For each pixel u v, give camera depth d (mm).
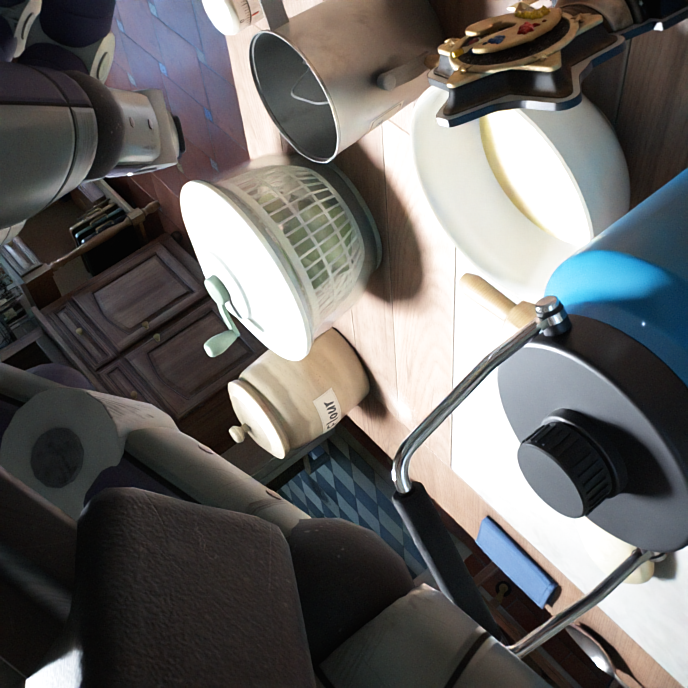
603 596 475
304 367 1452
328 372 1459
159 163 220
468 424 1303
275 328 1170
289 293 1102
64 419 115
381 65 835
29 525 76
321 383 1451
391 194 1112
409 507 414
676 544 447
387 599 101
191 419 4536
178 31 3764
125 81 4604
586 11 591
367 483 5141
